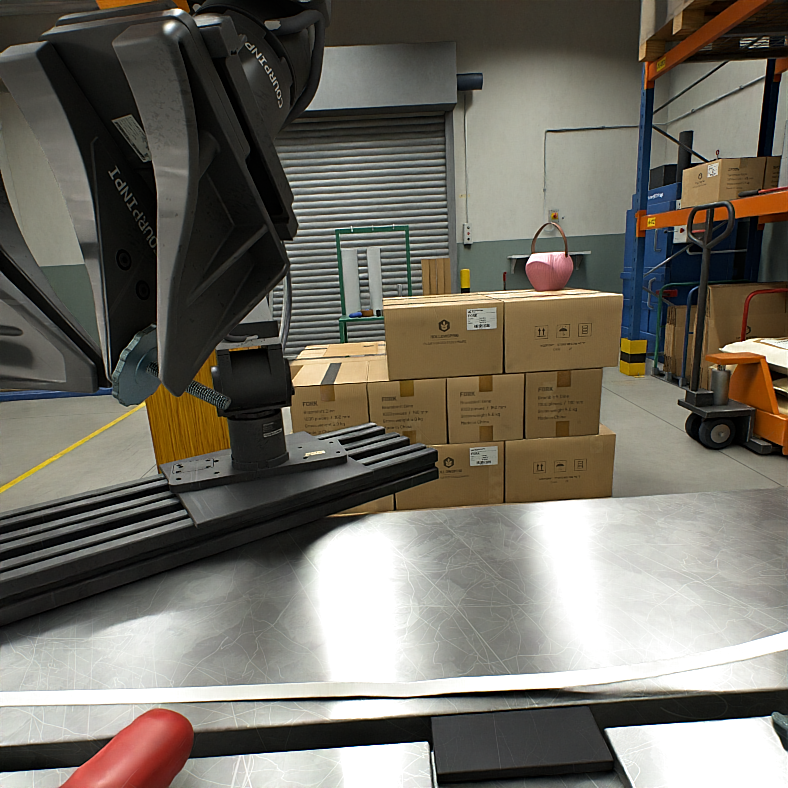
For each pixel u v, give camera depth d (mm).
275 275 236
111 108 197
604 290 6003
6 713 345
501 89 5456
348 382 1795
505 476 1891
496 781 291
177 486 562
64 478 2802
